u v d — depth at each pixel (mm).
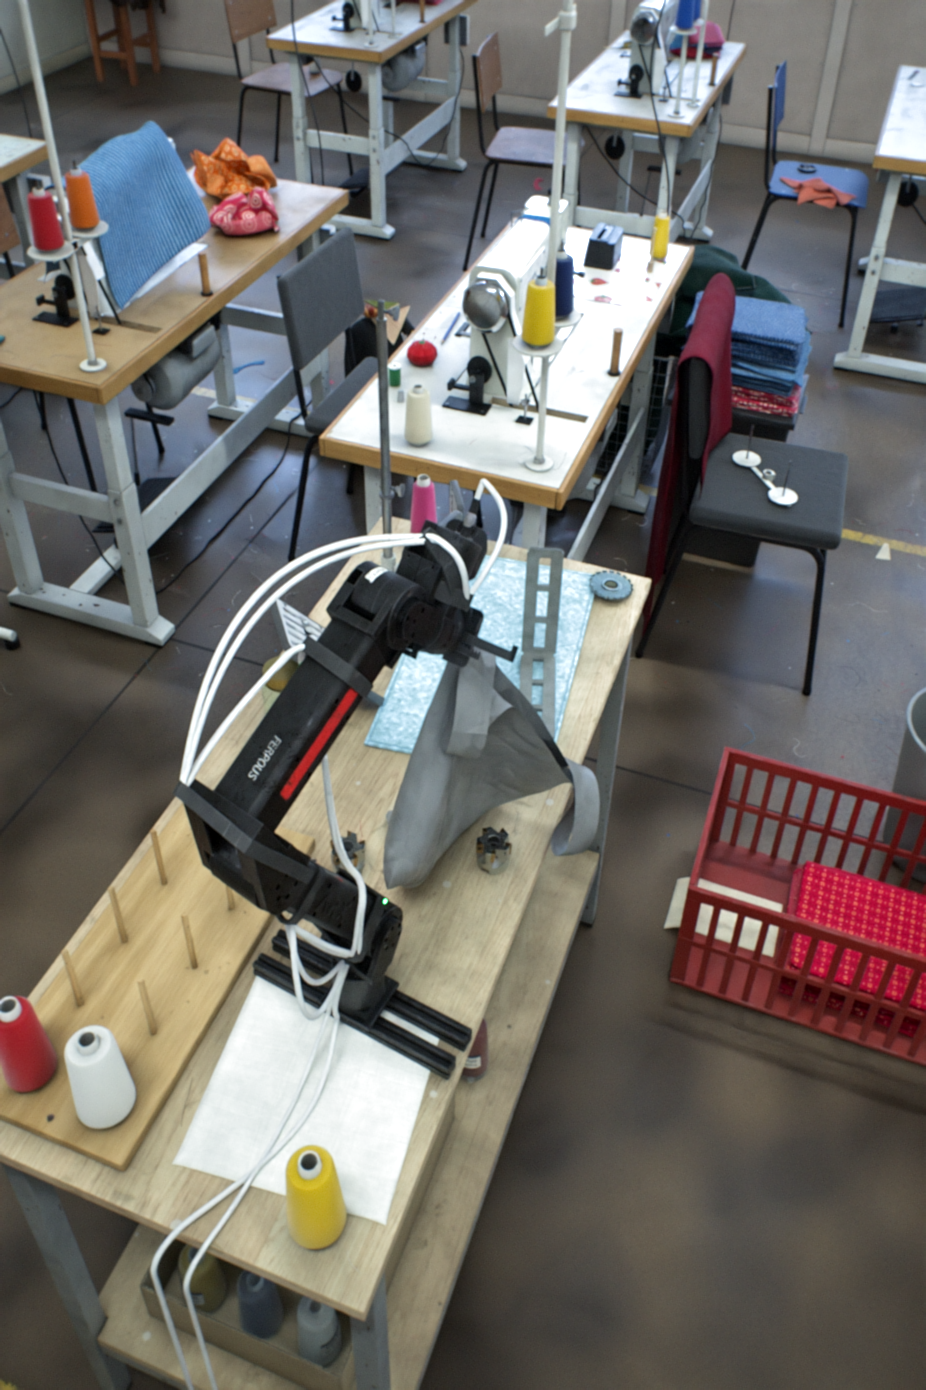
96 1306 1626
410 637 1058
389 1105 1269
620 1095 2184
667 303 3009
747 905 2156
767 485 2886
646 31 4183
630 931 2463
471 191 5757
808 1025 2283
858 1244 1988
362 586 1048
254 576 3366
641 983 2367
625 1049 2256
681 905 2494
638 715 2960
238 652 3114
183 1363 1286
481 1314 1894
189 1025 1317
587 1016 2308
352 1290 1127
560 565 1717
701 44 4110
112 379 2601
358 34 4906
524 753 1452
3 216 3480
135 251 2910
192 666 3068
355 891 1189
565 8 1849
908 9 5739
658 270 3108
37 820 2662
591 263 3100
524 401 2464
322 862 1519
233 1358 1631
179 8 7088
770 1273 1950
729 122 6333
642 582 1986
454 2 5376
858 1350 1864
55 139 6224
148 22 7020
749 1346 1866
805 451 3024
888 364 4326
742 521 2792
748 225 5490
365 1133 1244
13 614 3216
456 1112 1909
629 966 2397
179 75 7171
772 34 6016
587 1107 2165
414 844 1319
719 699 3010
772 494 2842
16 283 2971
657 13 4192
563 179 4716
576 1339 1869
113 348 2711
